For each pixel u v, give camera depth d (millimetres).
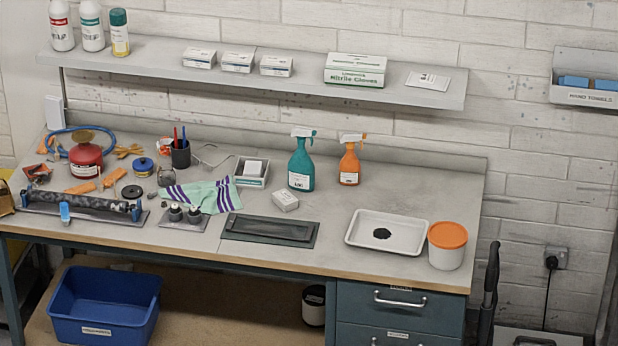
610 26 4170
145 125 4796
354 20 4362
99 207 4352
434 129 4563
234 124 4736
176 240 4276
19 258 5024
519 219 4726
